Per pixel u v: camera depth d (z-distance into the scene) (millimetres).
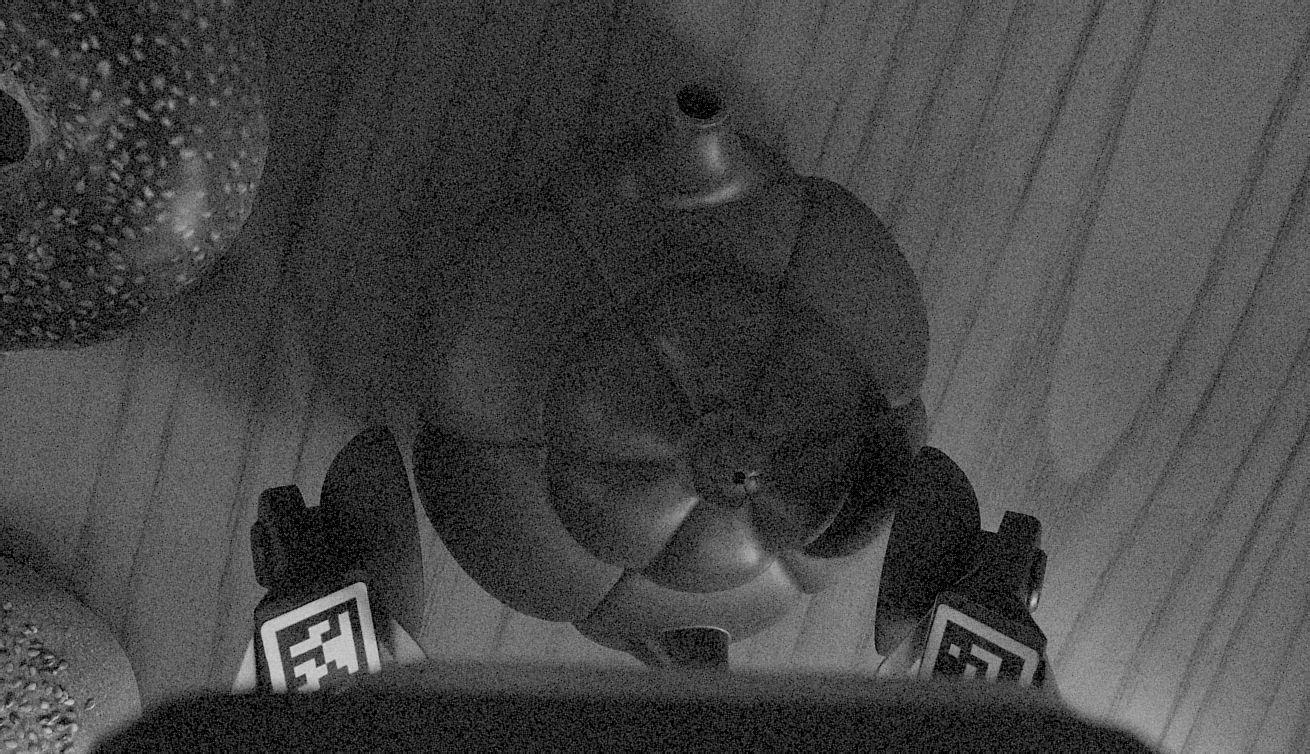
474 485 230
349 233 255
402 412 267
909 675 62
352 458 223
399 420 267
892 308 239
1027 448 300
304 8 243
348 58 247
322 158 251
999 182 282
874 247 239
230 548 266
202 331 254
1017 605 198
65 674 240
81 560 260
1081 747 51
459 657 283
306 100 247
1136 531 312
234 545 266
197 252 229
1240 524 318
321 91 248
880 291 237
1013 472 301
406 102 252
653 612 240
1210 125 290
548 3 253
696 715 52
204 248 230
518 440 226
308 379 261
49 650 240
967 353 291
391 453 220
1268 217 299
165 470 259
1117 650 320
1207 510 315
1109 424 303
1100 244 291
